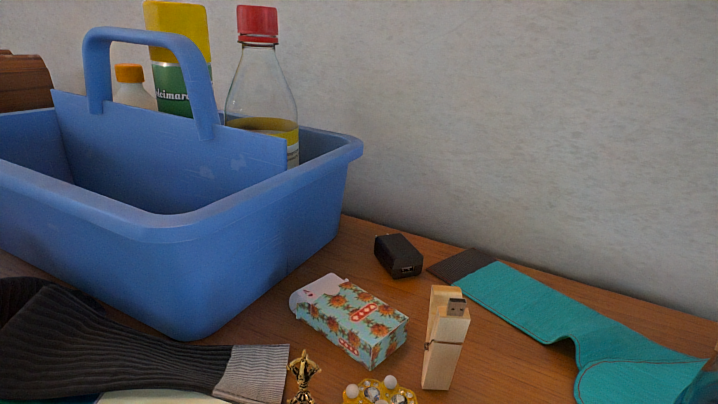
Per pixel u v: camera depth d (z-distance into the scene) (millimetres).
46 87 623
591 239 383
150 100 453
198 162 358
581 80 344
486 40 368
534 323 317
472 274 376
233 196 258
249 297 313
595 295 361
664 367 281
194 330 274
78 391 211
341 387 253
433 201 447
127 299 288
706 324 334
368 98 442
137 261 258
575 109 353
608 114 343
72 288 328
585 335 285
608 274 386
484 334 305
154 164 389
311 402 226
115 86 640
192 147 356
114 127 399
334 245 414
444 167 427
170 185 388
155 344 262
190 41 326
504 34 360
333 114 470
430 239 440
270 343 284
